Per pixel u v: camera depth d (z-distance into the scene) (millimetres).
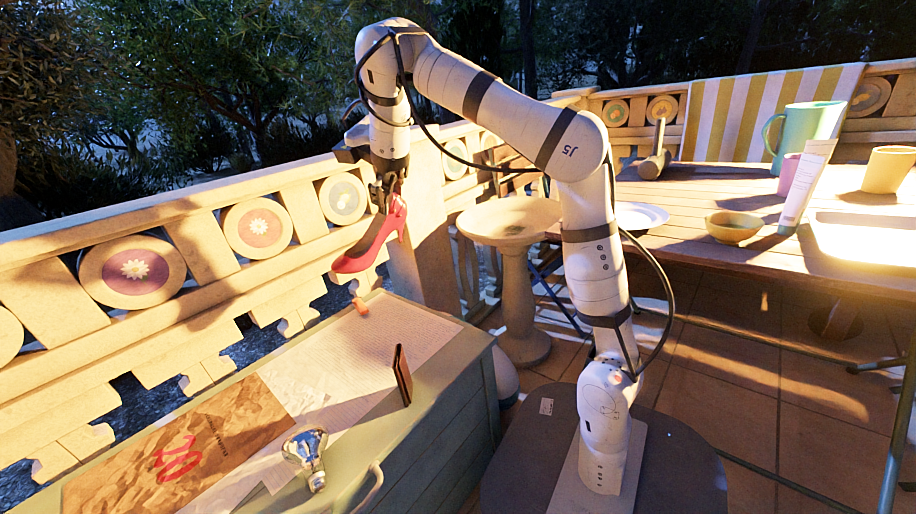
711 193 973
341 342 908
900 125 1406
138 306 725
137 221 664
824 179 955
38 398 619
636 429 816
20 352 646
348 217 1068
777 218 781
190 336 781
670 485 708
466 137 1415
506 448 826
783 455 1005
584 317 552
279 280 911
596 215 502
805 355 1312
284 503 552
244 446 655
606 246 493
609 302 509
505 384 1022
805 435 1048
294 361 864
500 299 1870
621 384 554
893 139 1420
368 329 945
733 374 1279
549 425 866
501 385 1019
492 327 1712
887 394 1131
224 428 700
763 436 1062
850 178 937
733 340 1428
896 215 678
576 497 702
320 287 1053
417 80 476
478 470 980
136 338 724
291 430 675
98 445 731
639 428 817
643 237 783
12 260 559
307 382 791
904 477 917
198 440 682
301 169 885
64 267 632
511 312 1388
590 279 501
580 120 411
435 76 461
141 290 727
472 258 1653
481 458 978
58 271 627
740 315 1556
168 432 712
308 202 960
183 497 580
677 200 959
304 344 922
